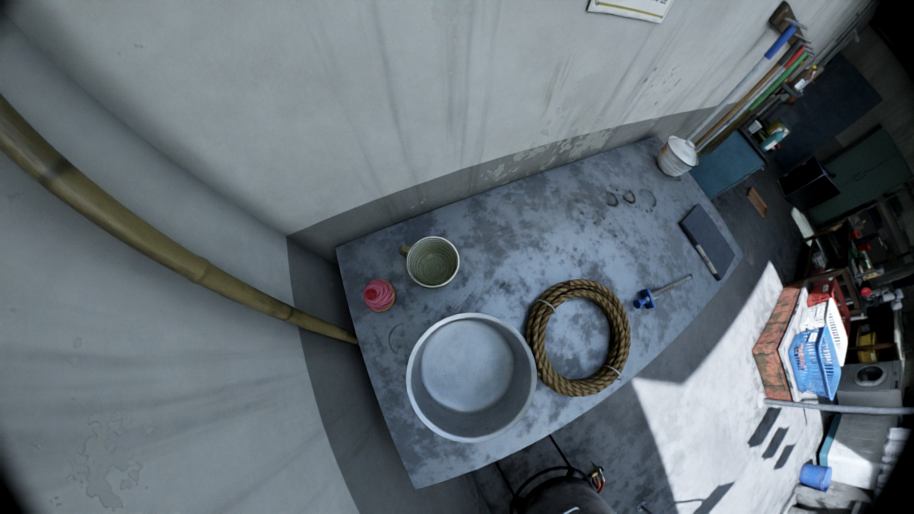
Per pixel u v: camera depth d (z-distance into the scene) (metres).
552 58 0.248
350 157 0.287
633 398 1.051
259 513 0.096
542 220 0.495
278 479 0.137
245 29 0.111
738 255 0.431
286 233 0.366
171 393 0.094
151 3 0.056
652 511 0.683
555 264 0.453
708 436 0.829
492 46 0.213
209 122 0.154
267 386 0.196
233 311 0.197
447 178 0.426
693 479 0.715
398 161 0.334
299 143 0.232
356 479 0.237
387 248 0.478
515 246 0.472
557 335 0.396
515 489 0.893
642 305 0.384
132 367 0.074
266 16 0.112
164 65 0.093
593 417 1.036
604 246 0.464
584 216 0.497
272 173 0.248
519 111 0.328
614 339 0.370
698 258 0.438
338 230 0.432
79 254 0.058
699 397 0.969
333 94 0.200
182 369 0.113
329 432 0.251
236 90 0.147
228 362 0.162
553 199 0.517
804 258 1.259
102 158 0.080
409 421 0.342
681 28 0.223
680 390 1.018
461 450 0.318
